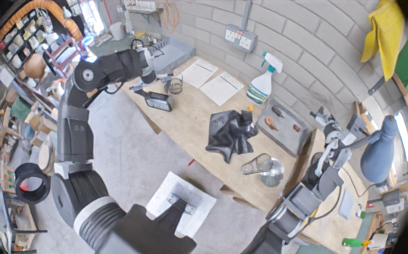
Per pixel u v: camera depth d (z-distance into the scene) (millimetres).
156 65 755
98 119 1529
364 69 179
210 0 449
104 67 207
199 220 702
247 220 1056
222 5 440
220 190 1186
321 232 276
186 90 670
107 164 1273
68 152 142
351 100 289
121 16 995
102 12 1178
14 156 985
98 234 102
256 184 470
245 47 503
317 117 282
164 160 1334
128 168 1273
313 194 193
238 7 406
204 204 751
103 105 1633
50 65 1466
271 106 636
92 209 123
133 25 1001
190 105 629
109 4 930
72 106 151
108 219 127
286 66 462
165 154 1363
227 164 509
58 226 752
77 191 130
